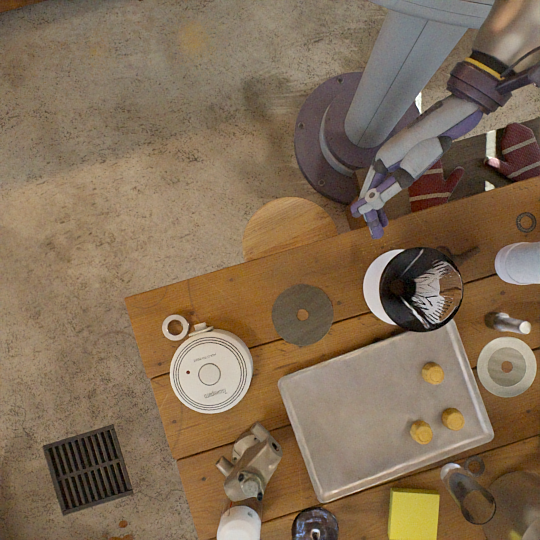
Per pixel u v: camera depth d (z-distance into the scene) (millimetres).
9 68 1208
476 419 479
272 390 475
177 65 1224
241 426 474
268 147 1230
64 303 1205
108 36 1218
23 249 1203
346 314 479
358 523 477
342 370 474
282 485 474
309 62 1237
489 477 482
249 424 474
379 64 722
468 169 793
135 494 1205
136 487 1206
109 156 1214
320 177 1187
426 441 462
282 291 477
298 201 790
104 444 1209
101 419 1205
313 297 477
